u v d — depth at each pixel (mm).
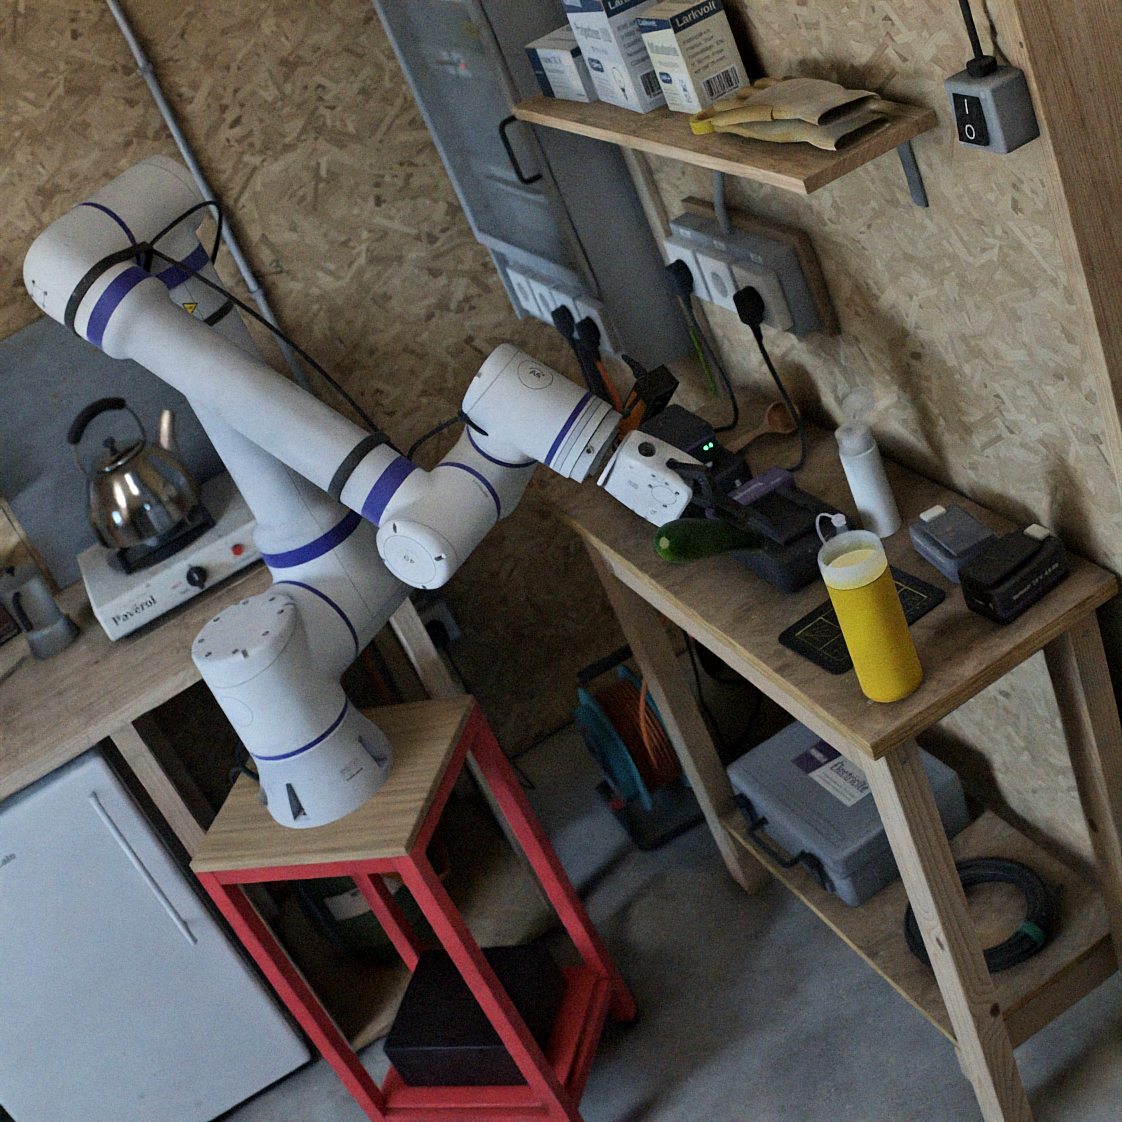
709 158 1805
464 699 2364
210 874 2272
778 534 2060
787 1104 2458
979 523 1976
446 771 2267
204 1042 2756
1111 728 1979
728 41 1912
